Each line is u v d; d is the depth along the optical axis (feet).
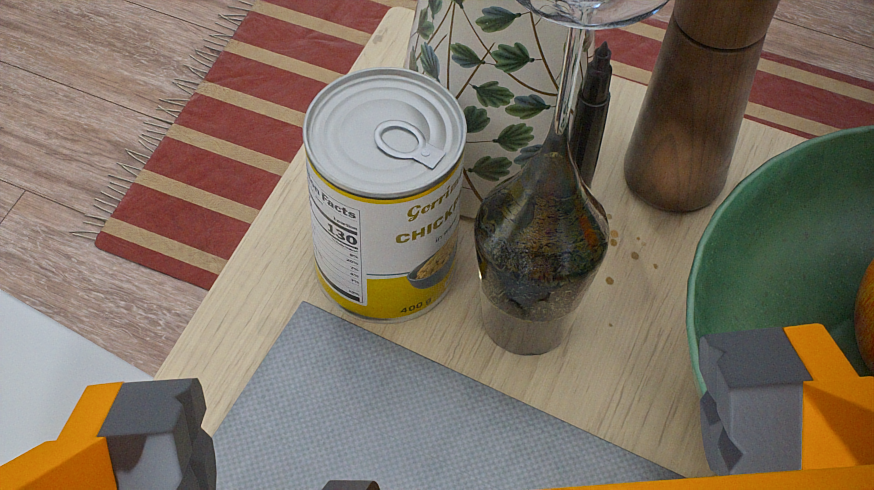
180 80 5.679
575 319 2.075
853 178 2.037
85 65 5.757
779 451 0.463
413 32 2.048
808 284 2.030
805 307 2.022
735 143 2.092
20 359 3.155
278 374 2.015
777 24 5.743
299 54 5.722
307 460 1.928
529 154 2.062
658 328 2.059
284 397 1.991
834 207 2.047
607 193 2.218
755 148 2.263
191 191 5.300
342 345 2.041
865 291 1.898
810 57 5.621
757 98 5.474
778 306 2.004
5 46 5.845
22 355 3.162
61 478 0.464
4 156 5.469
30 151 5.479
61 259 5.148
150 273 5.092
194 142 5.451
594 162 1.982
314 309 2.082
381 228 1.856
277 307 2.110
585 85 1.850
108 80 5.698
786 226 2.029
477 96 1.977
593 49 2.027
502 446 1.929
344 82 1.918
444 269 2.031
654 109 2.042
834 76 5.530
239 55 5.733
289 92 5.594
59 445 0.479
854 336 2.010
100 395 0.517
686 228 2.169
